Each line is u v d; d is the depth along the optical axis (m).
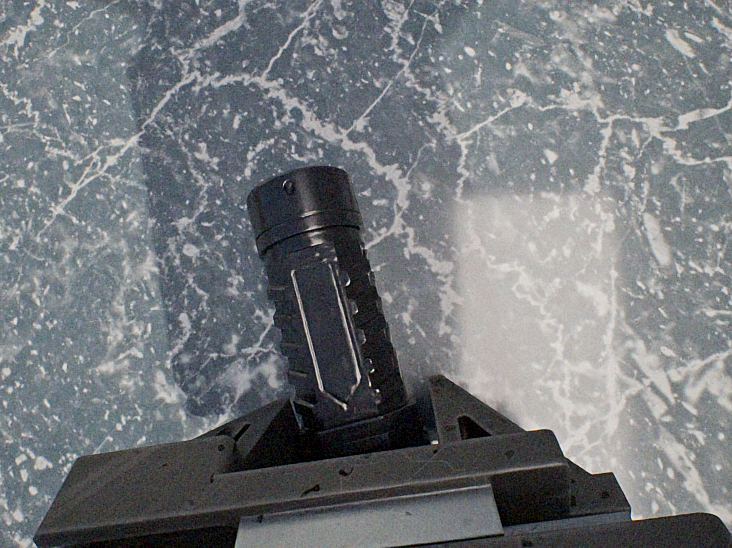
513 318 0.158
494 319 0.159
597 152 0.162
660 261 0.155
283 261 0.138
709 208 0.155
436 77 0.172
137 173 0.181
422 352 0.160
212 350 0.169
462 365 0.158
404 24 0.177
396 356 0.146
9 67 0.194
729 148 0.157
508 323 0.158
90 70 0.190
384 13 0.178
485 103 0.169
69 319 0.176
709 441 0.146
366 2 0.180
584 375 0.153
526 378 0.155
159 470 0.093
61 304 0.178
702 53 0.162
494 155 0.166
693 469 0.146
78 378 0.173
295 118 0.177
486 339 0.158
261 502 0.083
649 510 0.146
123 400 0.170
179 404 0.167
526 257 0.160
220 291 0.171
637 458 0.148
